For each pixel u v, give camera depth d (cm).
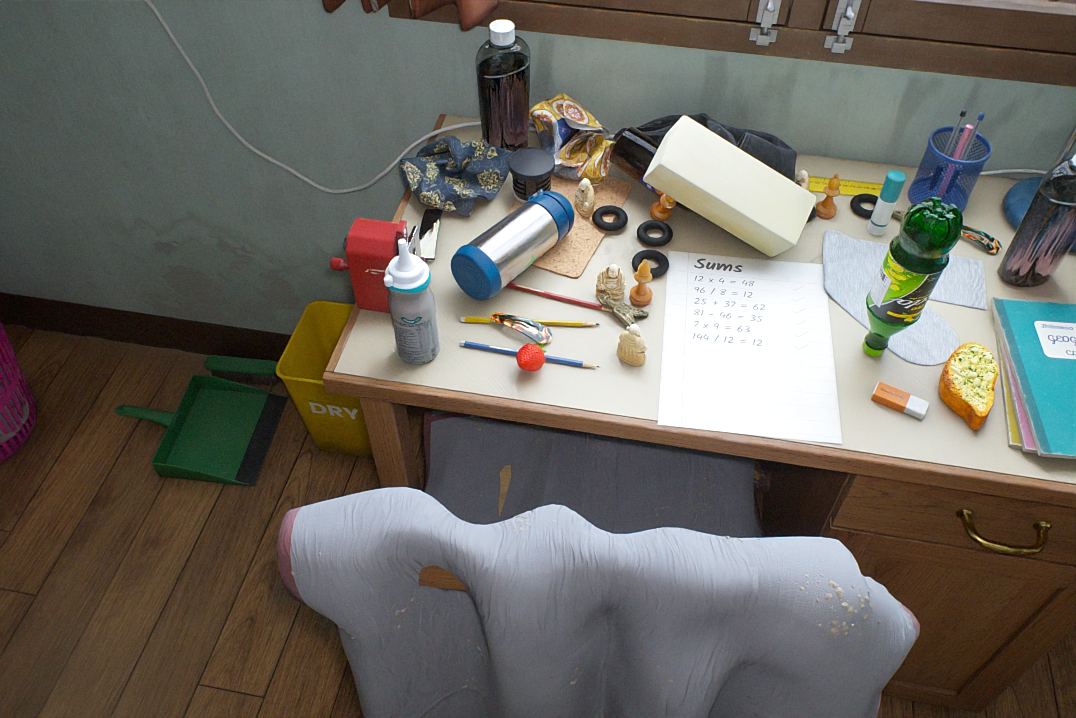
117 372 205.1
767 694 81.7
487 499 131.2
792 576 71.3
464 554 74.1
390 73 140.7
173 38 137.2
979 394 103.3
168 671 160.3
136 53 146.9
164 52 145.7
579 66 133.6
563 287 117.9
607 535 76.9
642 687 82.4
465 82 139.4
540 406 105.2
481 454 135.8
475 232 124.8
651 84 133.6
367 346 111.1
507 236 113.1
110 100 155.6
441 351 110.6
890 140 133.3
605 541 75.5
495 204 128.7
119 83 152.4
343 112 148.2
